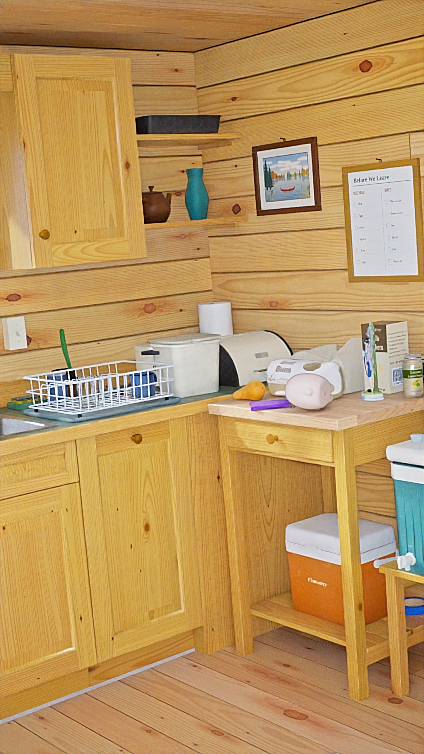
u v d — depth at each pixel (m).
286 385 3.432
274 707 3.432
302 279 4.123
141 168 4.295
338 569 3.604
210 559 3.879
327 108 3.893
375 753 3.087
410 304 3.729
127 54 4.222
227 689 3.593
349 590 3.382
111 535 3.616
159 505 3.726
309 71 3.934
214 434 3.856
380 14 3.642
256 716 3.379
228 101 4.298
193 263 4.482
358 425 3.330
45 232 3.645
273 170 4.146
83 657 3.570
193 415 3.793
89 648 3.583
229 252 4.430
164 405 3.718
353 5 3.704
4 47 3.898
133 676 3.759
